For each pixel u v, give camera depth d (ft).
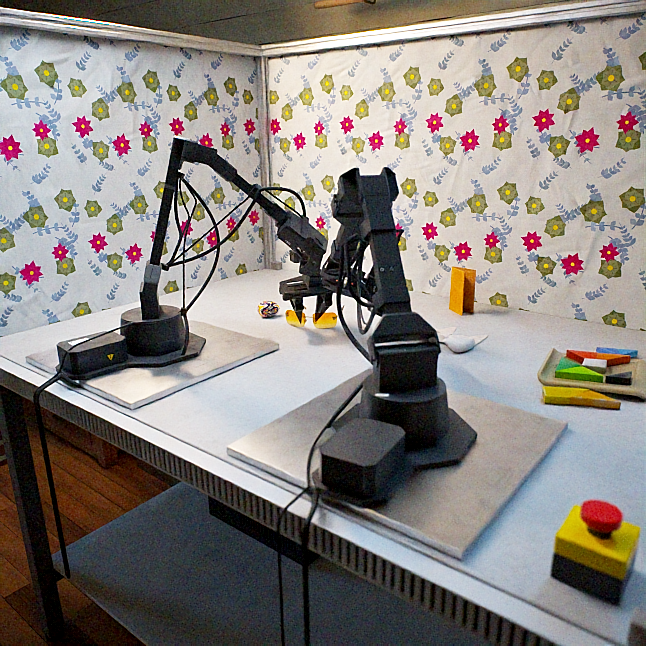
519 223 4.903
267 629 4.408
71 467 8.028
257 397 3.458
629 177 4.311
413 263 5.636
